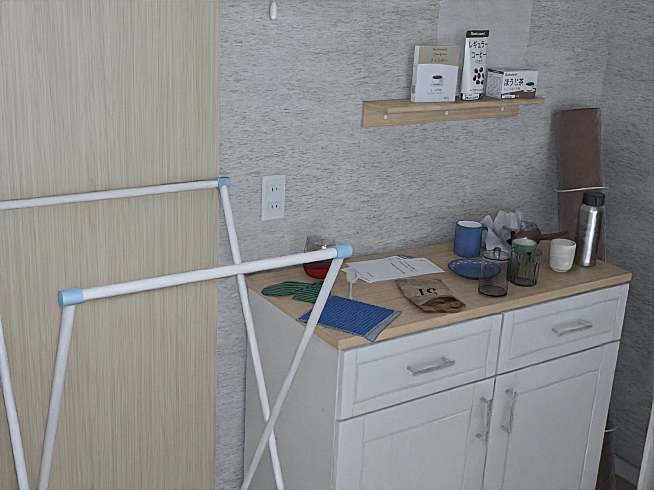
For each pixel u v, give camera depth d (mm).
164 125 1964
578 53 2716
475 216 2676
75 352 2008
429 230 2585
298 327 2053
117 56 1859
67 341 1409
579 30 2688
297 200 2287
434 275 2316
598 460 2591
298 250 2337
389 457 2080
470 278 2288
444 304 2119
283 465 2214
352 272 2240
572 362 2377
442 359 2077
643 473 2498
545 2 2573
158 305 2092
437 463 2186
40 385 1984
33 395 1982
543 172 2789
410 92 2391
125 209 1972
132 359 2097
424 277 2298
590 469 2582
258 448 2024
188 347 2175
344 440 1979
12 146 1793
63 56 1797
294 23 2127
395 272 2316
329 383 1966
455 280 2288
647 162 2720
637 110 2726
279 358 2156
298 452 2136
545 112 2712
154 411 2175
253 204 2215
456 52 2334
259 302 2208
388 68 2325
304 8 2131
